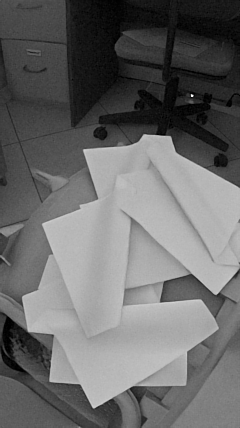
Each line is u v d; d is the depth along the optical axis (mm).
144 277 349
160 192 398
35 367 458
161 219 375
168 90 1207
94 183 457
